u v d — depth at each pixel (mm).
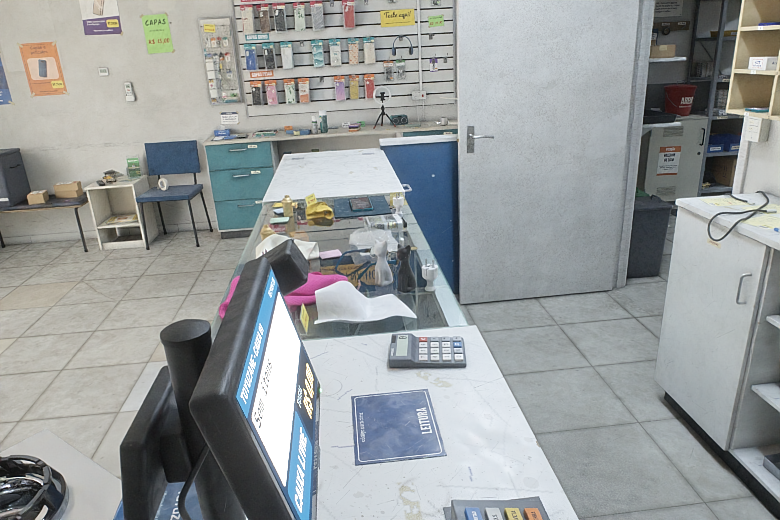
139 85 4798
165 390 490
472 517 638
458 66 2962
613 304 3357
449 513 692
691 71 5202
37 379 2886
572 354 2849
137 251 4778
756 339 1822
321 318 1216
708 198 2135
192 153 4900
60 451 1937
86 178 5029
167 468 474
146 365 2967
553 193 3263
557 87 3049
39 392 2768
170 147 4882
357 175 2614
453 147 3276
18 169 4768
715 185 5337
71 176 5010
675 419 2321
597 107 3113
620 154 3225
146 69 4759
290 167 2888
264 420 392
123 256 4673
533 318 3242
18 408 2644
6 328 3479
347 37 4805
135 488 432
